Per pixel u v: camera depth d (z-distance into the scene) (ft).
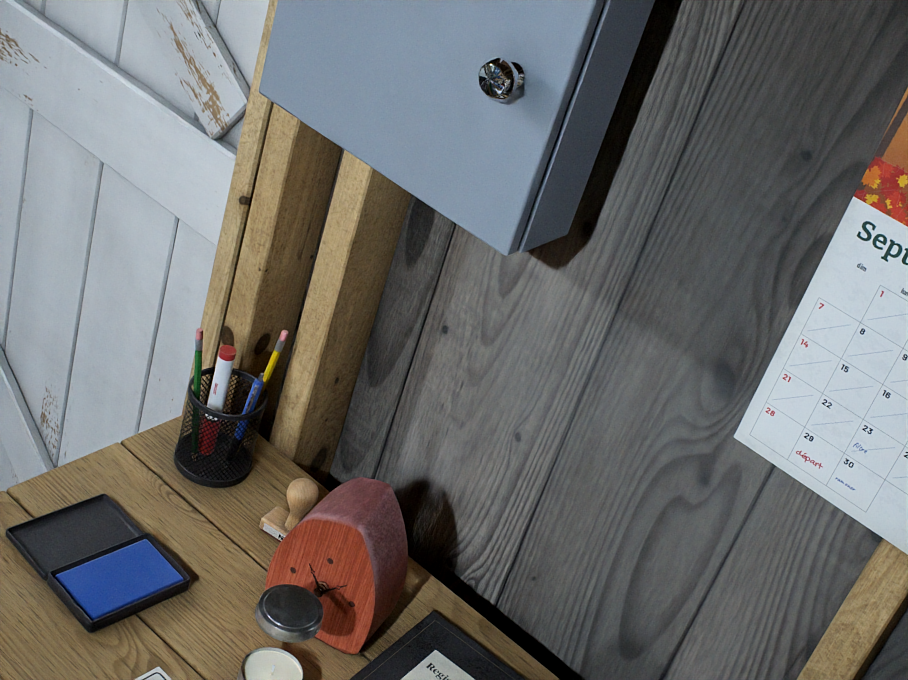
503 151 3.538
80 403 6.117
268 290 4.794
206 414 4.659
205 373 4.638
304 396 4.759
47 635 3.934
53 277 5.963
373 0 3.659
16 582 4.062
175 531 4.422
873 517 3.502
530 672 4.352
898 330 3.314
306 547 4.070
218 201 5.051
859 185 3.269
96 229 5.671
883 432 3.417
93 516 4.359
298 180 4.569
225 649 4.077
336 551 4.025
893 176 3.211
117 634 4.009
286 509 4.656
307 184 4.622
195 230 5.185
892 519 3.471
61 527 4.281
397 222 4.557
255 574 4.365
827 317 3.420
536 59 3.393
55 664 3.858
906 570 3.513
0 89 5.802
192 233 5.298
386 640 4.290
